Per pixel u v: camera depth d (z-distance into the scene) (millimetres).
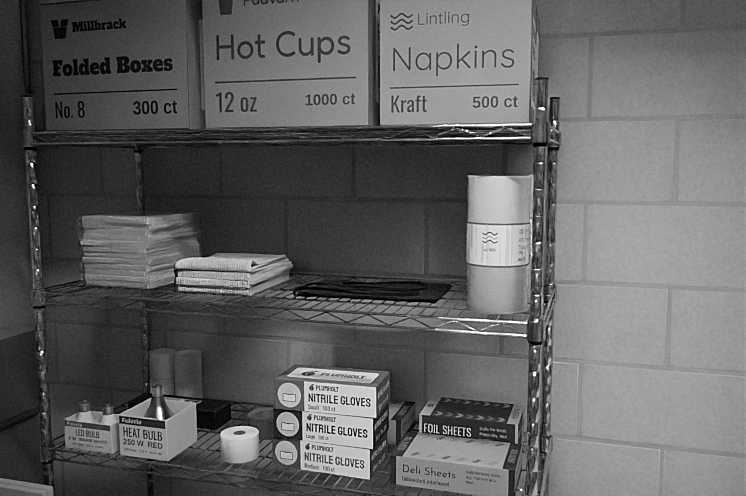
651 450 1811
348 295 1629
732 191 1692
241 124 1575
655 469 1814
